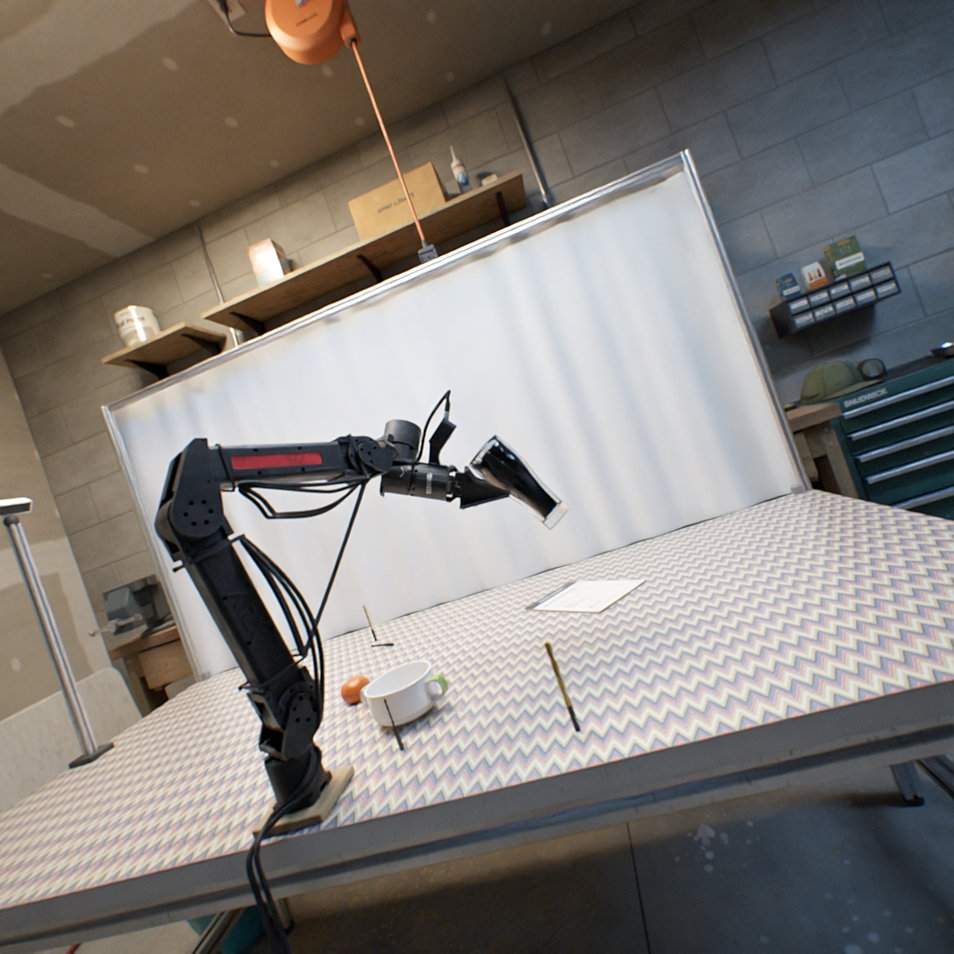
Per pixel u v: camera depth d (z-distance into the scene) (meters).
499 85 2.199
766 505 1.249
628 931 1.159
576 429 1.356
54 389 2.605
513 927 1.268
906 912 1.004
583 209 1.331
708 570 0.958
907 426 1.593
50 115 1.685
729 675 0.599
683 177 1.283
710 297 1.291
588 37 2.135
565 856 1.424
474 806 0.550
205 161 2.106
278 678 0.637
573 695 0.682
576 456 1.365
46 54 1.501
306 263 2.367
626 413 1.335
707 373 1.302
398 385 1.433
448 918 1.361
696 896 1.183
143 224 2.343
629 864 1.327
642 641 0.766
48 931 0.674
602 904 1.245
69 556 2.606
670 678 0.638
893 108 1.975
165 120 1.852
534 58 2.172
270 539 1.522
